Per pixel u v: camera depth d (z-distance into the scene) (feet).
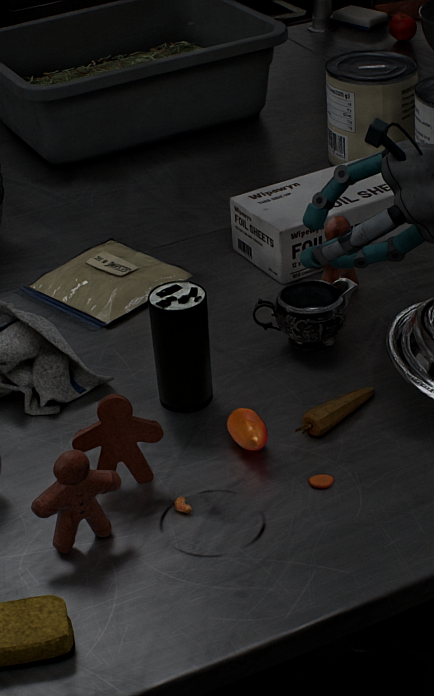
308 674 7.021
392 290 6.180
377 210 6.376
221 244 6.678
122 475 5.110
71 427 5.405
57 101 7.268
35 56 8.292
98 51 8.474
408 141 4.680
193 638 4.325
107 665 4.239
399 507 4.831
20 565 4.691
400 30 9.057
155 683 4.160
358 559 4.604
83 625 4.408
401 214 4.538
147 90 7.515
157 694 4.167
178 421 5.394
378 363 5.660
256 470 5.083
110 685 4.160
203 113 7.814
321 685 6.943
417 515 4.784
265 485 5.000
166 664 4.228
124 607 4.474
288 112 8.129
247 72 7.800
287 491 4.960
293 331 5.684
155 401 5.527
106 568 4.652
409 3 9.887
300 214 6.257
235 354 5.795
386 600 4.459
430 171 4.520
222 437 5.280
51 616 4.287
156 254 6.633
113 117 7.519
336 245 4.658
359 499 4.889
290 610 4.409
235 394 5.532
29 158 7.788
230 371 5.683
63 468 4.541
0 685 4.181
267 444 5.220
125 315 6.142
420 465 5.036
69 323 6.114
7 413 5.520
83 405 5.536
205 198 7.146
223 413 5.421
